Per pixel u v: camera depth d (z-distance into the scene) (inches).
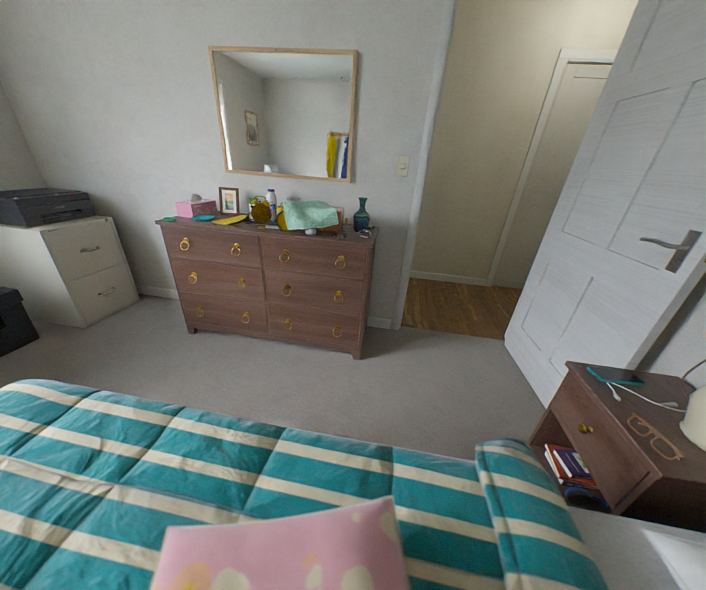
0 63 69.86
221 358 69.74
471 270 122.04
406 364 72.30
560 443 47.40
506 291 119.98
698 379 37.78
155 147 73.25
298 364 69.60
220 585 14.85
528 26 84.53
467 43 88.50
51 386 29.89
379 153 65.39
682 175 39.03
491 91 92.98
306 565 15.64
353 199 71.16
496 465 24.36
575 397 39.13
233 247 63.14
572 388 39.94
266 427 27.63
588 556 19.48
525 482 23.27
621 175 49.05
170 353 70.18
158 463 23.92
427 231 117.40
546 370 62.60
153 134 71.79
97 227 76.85
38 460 23.50
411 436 53.37
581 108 91.61
